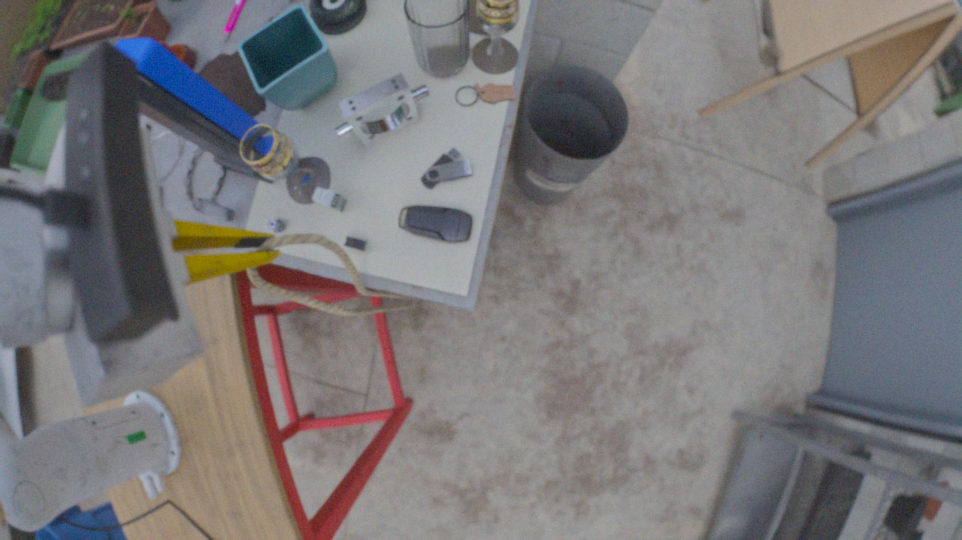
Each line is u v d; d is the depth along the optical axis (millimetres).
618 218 1297
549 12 853
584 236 1288
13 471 105
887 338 893
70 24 409
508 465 1192
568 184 1029
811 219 1303
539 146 859
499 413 1215
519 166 1126
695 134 1341
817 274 1274
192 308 396
